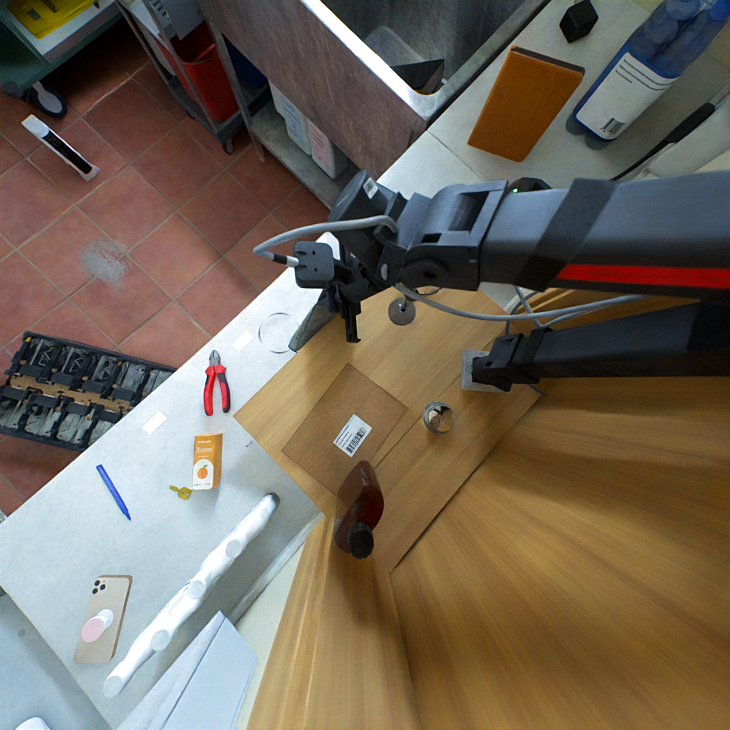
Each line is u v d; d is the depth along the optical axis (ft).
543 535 1.062
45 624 1.783
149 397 1.962
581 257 0.552
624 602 0.769
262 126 4.863
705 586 0.691
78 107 5.594
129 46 5.778
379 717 0.812
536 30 2.378
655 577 0.760
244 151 5.543
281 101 4.293
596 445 1.185
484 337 1.800
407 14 3.253
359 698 0.803
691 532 0.775
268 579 1.695
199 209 5.364
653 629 0.700
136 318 5.066
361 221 0.692
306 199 5.419
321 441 1.687
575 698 0.716
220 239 5.291
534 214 0.598
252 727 0.717
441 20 3.069
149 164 5.469
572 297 1.348
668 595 0.721
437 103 2.294
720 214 0.459
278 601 1.337
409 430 1.716
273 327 2.039
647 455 1.003
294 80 3.126
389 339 1.793
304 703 0.679
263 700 0.759
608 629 0.755
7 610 1.911
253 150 5.540
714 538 0.737
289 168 4.806
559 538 1.010
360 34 3.376
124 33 5.812
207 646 0.960
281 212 5.378
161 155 5.497
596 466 1.111
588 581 0.857
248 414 1.719
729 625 0.630
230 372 1.991
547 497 1.170
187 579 1.813
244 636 1.377
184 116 5.612
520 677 0.823
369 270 0.975
